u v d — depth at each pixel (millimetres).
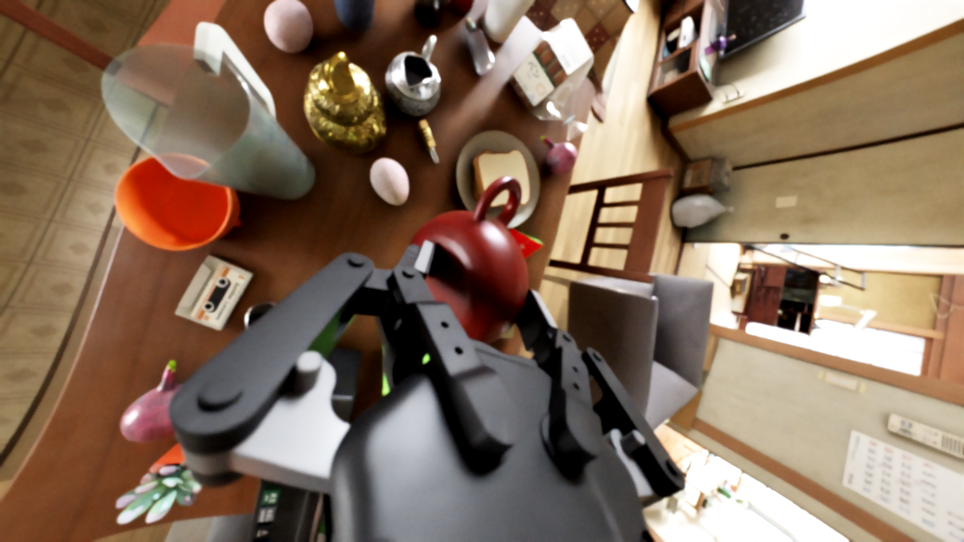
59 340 569
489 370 54
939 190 1099
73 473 229
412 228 406
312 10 301
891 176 1225
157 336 257
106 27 557
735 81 1503
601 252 1712
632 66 1728
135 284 243
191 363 277
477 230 118
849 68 1032
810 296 2872
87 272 584
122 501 207
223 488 299
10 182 516
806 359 1332
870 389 1098
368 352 390
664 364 1177
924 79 994
